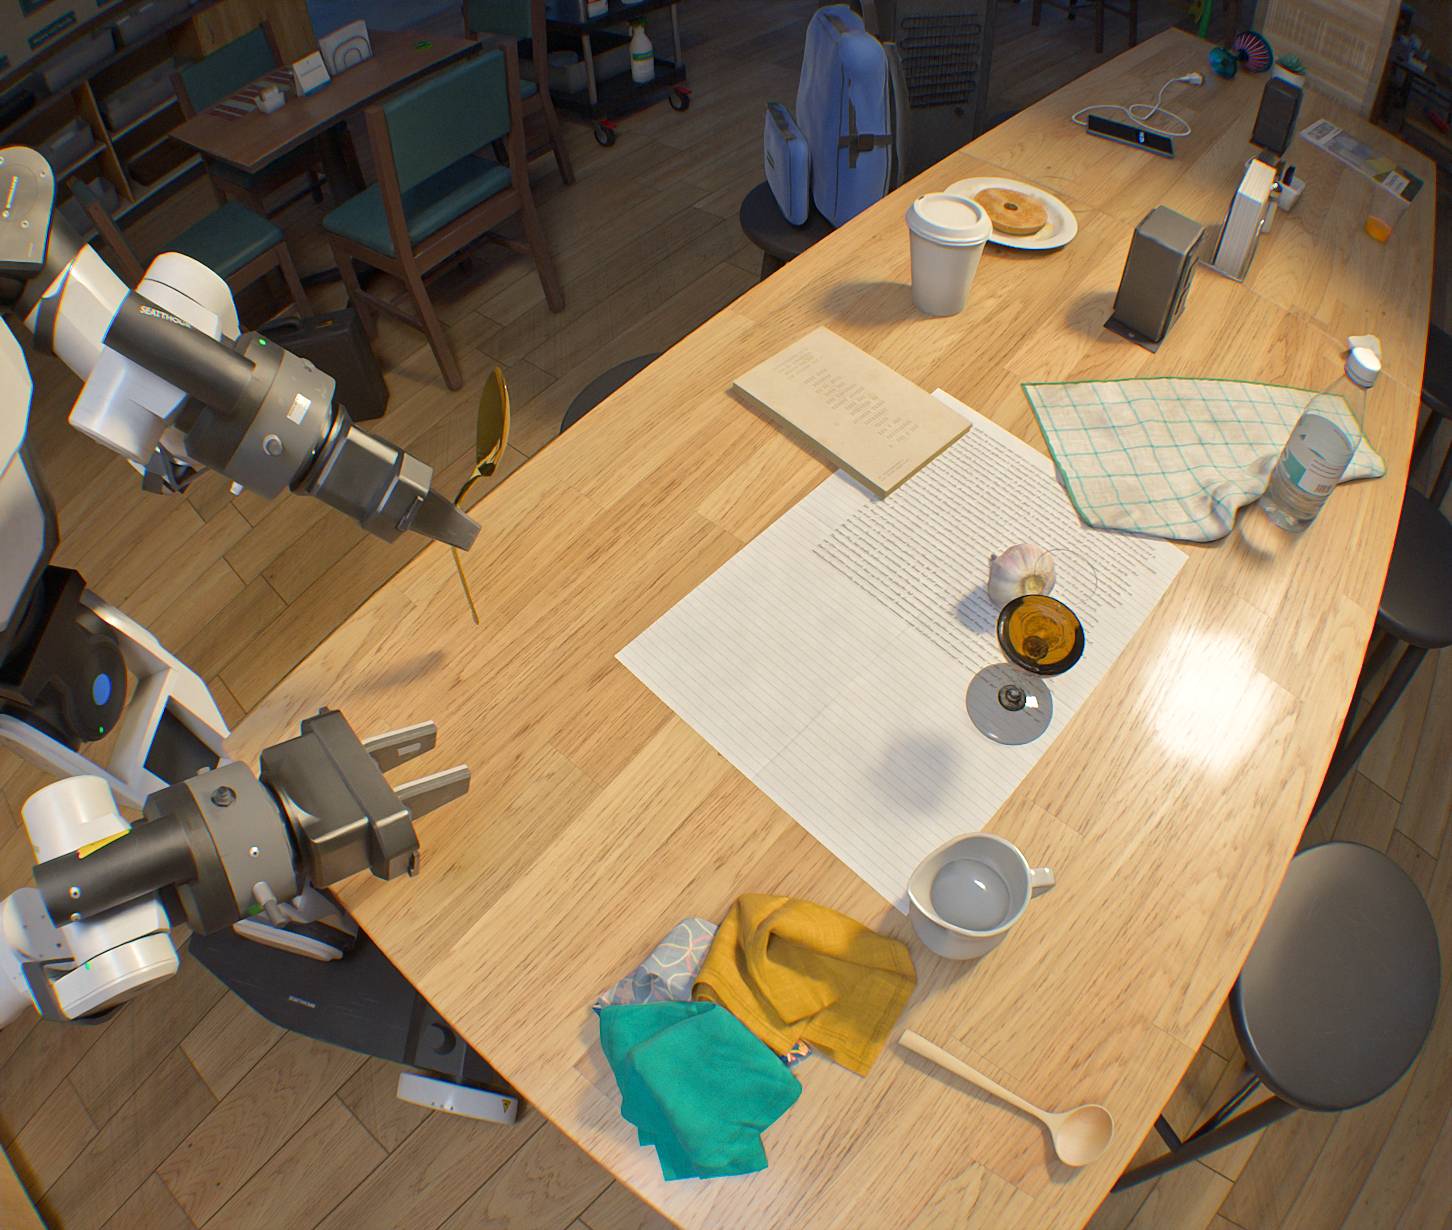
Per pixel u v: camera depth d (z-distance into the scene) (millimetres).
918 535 756
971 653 691
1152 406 837
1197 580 722
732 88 3335
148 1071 1301
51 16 2427
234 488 498
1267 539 745
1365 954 762
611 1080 522
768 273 1552
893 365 878
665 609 724
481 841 618
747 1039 503
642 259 2586
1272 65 1540
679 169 2913
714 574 741
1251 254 946
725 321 925
